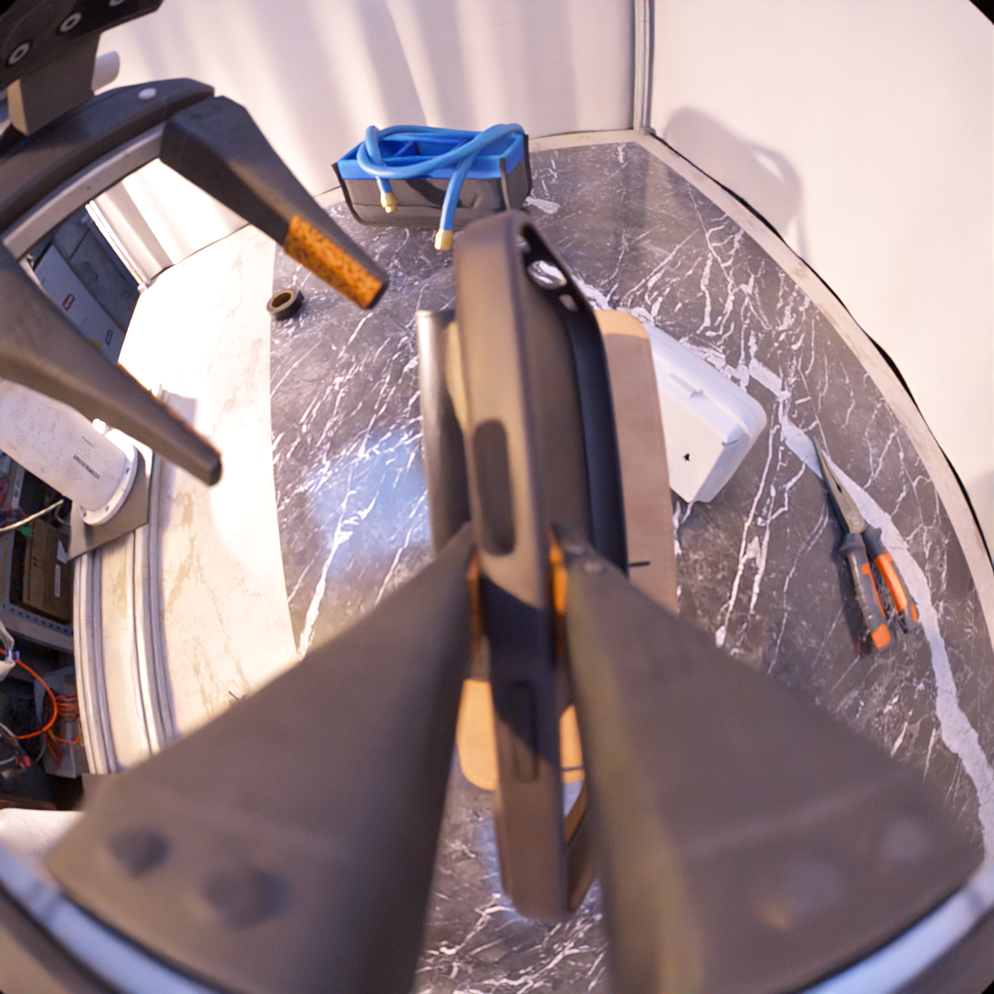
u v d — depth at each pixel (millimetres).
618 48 578
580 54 596
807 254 542
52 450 346
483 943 275
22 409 293
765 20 293
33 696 1011
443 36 521
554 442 113
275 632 413
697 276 545
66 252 1175
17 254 57
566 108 720
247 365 565
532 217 627
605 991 235
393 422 493
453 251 607
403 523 444
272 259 672
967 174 182
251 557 448
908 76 157
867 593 338
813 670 341
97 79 62
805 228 515
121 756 363
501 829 76
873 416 435
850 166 363
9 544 885
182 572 450
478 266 74
